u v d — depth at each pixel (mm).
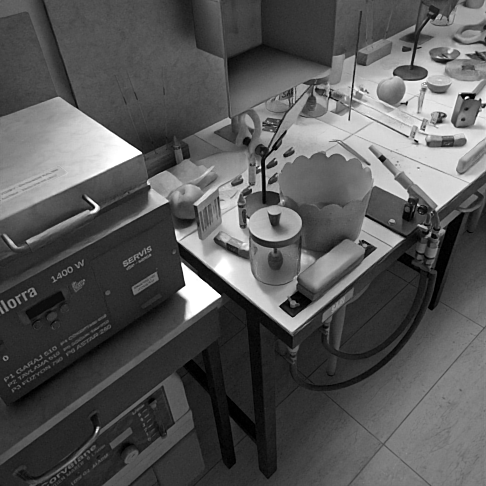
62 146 760
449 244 1582
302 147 1255
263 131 1330
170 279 840
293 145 1266
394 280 1924
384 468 1391
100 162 718
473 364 1625
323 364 1654
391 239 974
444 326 1746
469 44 1688
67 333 735
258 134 1180
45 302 676
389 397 1551
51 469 741
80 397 748
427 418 1494
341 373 1625
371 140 1261
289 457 1427
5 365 683
